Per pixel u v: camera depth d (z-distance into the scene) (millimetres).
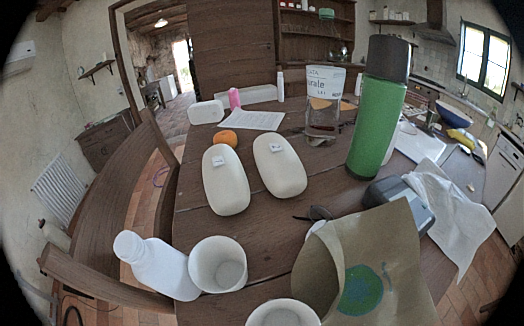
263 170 279
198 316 119
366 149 239
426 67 1269
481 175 194
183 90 5572
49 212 518
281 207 253
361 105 223
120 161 178
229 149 318
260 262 182
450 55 809
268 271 171
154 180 1408
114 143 1359
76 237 63
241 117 569
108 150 1360
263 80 1753
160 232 217
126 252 68
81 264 53
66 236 588
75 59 787
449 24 569
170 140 2142
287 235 212
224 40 1381
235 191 226
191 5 1046
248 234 217
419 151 329
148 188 1346
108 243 102
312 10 1356
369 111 208
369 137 226
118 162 173
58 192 711
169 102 4370
